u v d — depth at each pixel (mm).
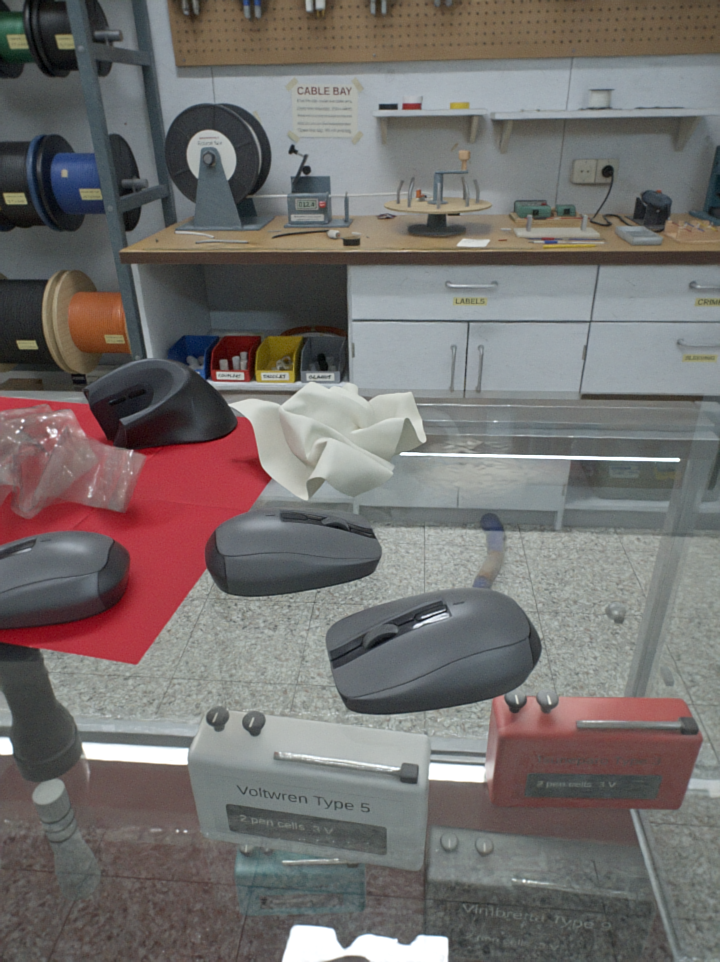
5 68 1875
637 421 600
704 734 1456
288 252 1762
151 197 2133
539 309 1802
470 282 1783
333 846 495
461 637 305
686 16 1955
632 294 1765
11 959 672
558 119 2126
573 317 1805
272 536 377
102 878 740
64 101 2216
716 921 1127
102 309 2189
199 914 705
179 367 551
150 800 822
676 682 1586
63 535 373
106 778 850
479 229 2006
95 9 1833
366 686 300
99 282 2496
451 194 2255
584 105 2102
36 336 2182
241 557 372
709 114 1942
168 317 2092
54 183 1984
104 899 720
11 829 792
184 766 863
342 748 479
